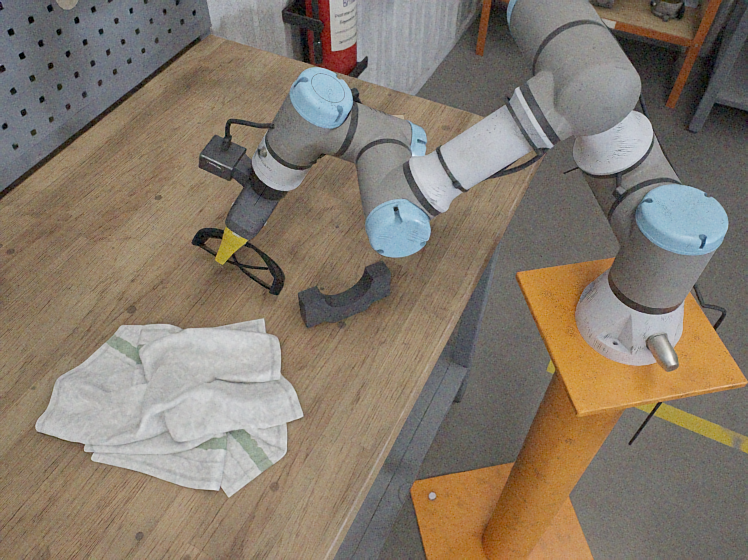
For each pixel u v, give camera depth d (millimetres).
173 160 1085
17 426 776
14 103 971
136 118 1157
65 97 1052
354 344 853
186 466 742
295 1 1605
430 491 1632
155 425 744
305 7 1611
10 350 845
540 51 579
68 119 1074
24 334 861
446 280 923
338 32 1611
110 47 1099
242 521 706
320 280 922
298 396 804
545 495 1158
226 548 688
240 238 778
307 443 765
